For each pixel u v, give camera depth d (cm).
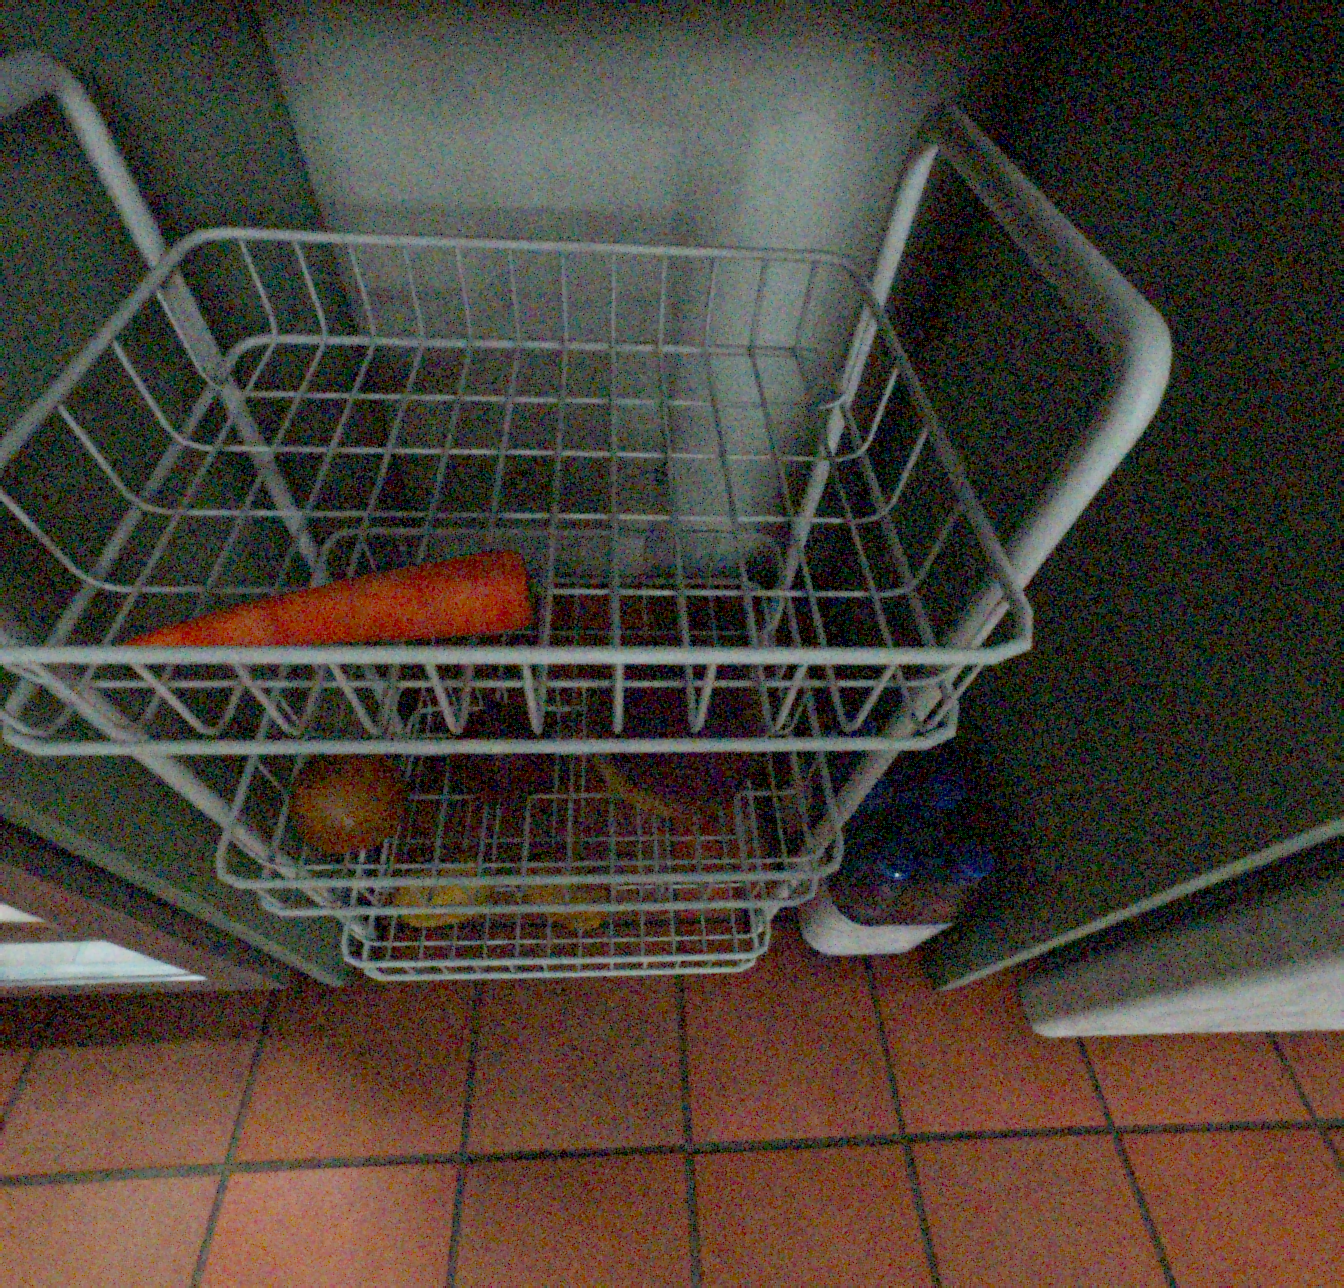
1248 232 33.7
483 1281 51.6
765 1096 59.8
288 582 51.4
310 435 55.1
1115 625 42.2
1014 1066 62.2
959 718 61.2
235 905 43.8
